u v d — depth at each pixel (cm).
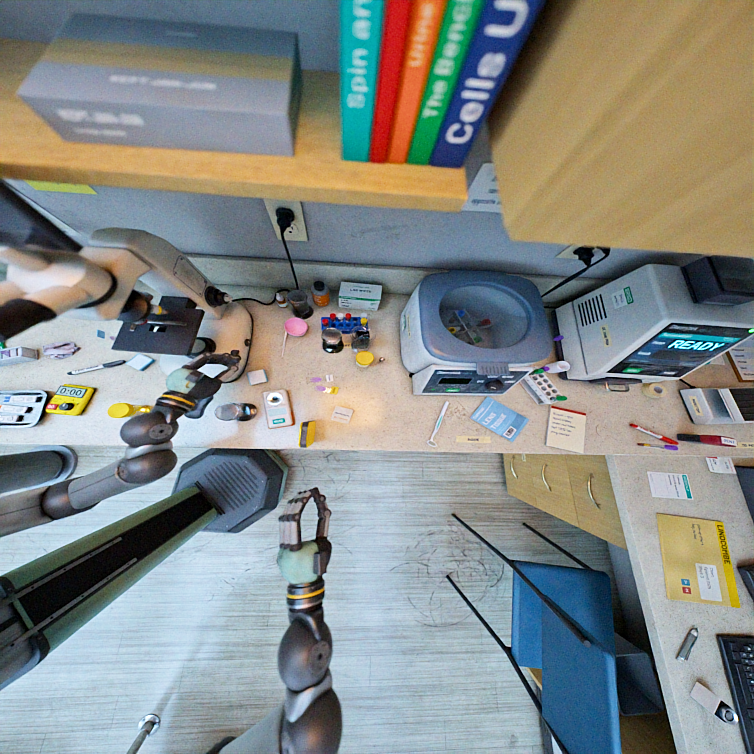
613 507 85.8
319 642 31.8
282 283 70.9
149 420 38.2
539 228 18.6
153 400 61.5
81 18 21.8
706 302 47.8
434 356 49.3
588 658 61.7
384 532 135.2
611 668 57.6
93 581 58.6
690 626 69.3
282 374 65.6
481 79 17.5
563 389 69.5
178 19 24.5
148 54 20.7
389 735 111.5
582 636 63.1
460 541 136.3
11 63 24.2
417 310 53.7
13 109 22.4
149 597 120.5
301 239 54.2
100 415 59.7
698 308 48.5
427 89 18.1
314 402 63.9
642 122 11.9
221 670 114.4
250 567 126.7
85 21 21.7
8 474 110.1
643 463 82.2
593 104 13.3
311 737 26.8
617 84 12.1
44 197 45.7
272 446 60.1
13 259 25.1
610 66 12.5
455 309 51.7
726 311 48.8
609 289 58.7
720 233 18.7
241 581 124.7
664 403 70.3
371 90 18.1
